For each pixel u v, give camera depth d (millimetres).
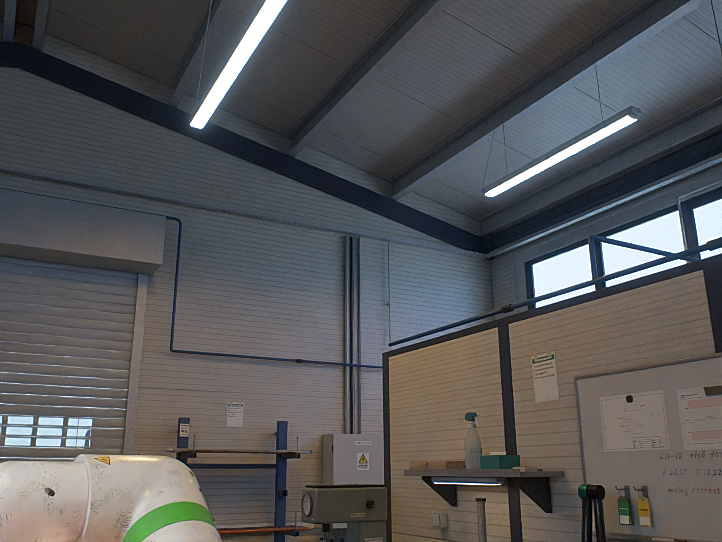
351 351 6404
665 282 2449
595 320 2717
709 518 2163
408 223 7077
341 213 6781
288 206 6500
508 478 3040
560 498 2752
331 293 6488
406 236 7109
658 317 2454
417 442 3719
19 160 5382
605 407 2599
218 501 5470
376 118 6153
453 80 5478
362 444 5997
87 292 5335
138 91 6040
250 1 5013
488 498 3142
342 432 6171
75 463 887
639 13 4495
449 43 5084
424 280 7077
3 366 4908
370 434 6062
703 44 4657
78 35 5719
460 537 3282
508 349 3159
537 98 5203
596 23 4650
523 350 3068
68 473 860
